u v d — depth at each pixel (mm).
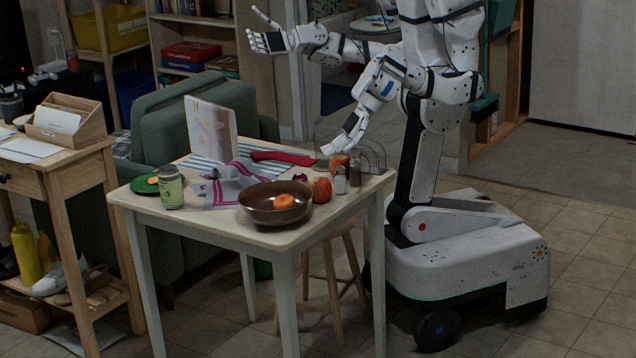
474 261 2924
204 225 2333
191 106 2719
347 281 3244
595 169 4532
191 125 2761
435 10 2469
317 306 3337
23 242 2975
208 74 3360
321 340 3125
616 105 4858
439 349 3040
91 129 2732
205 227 2334
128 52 5331
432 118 2774
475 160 4666
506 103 5060
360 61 2893
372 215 2696
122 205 2488
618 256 3664
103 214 3187
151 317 2727
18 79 4526
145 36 4998
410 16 2661
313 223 2327
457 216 3013
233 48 4889
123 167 3084
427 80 2470
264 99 4815
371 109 2361
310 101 4903
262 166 2695
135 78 5343
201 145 2762
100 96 5005
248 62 4618
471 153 4657
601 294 3385
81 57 4896
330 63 2887
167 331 3188
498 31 4433
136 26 4911
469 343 3094
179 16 4715
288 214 2246
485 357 3014
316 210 2401
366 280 3323
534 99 5109
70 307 2925
